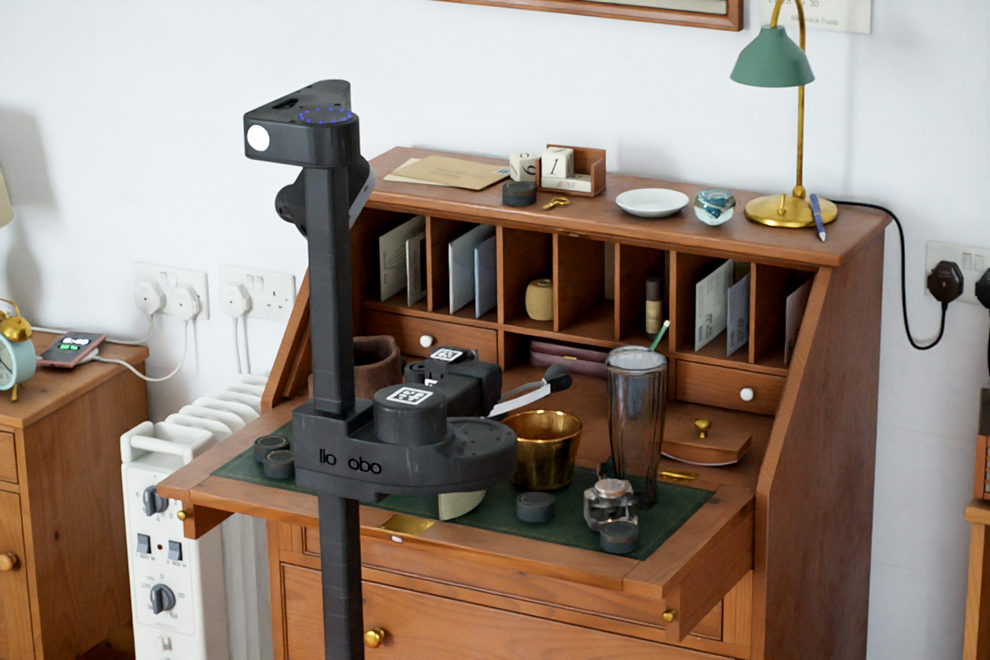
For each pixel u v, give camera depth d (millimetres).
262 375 4404
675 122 3894
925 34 3666
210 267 4381
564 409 3788
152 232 4413
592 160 3848
